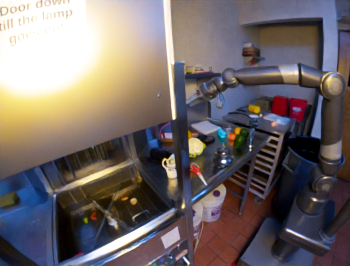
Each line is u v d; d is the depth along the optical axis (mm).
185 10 1118
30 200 562
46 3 133
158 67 323
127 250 415
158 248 523
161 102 357
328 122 397
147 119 346
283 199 1177
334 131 386
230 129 1379
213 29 1395
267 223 989
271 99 1959
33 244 340
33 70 164
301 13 1015
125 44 259
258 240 870
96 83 249
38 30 145
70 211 713
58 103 211
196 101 688
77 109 238
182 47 1235
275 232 896
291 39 1698
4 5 86
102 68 247
